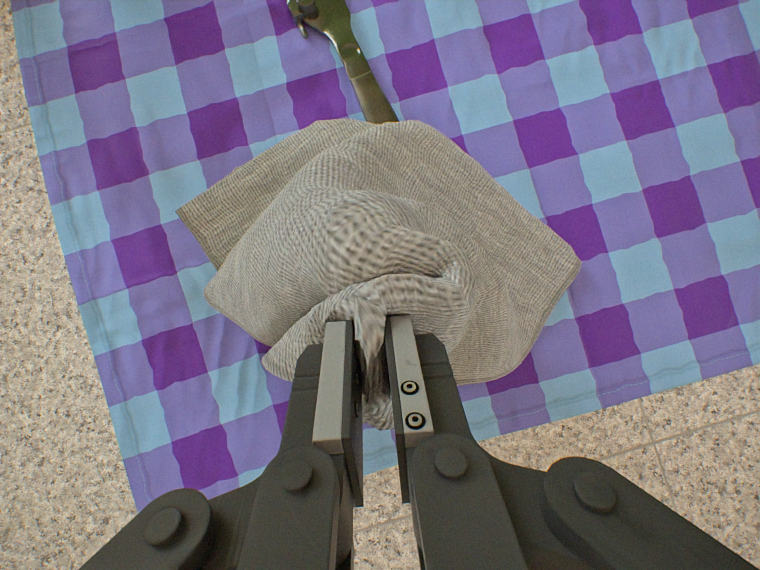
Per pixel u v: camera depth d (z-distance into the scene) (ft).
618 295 0.761
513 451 0.746
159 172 0.780
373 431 0.746
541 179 0.775
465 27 0.788
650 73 0.789
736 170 0.776
